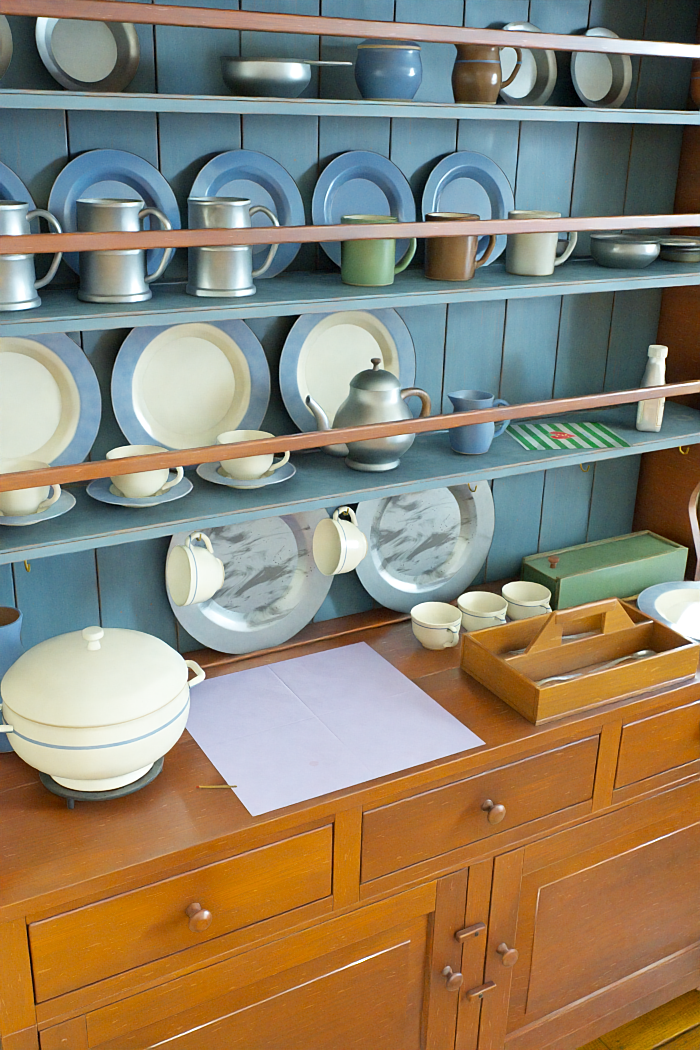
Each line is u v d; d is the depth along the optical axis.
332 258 1.679
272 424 1.771
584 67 1.838
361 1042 1.692
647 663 1.721
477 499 2.017
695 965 2.133
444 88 1.727
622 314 2.082
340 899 1.560
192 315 1.373
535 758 1.676
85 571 1.689
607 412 2.051
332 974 1.606
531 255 1.696
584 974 1.944
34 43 1.404
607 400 1.794
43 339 1.515
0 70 1.358
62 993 1.361
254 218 1.619
